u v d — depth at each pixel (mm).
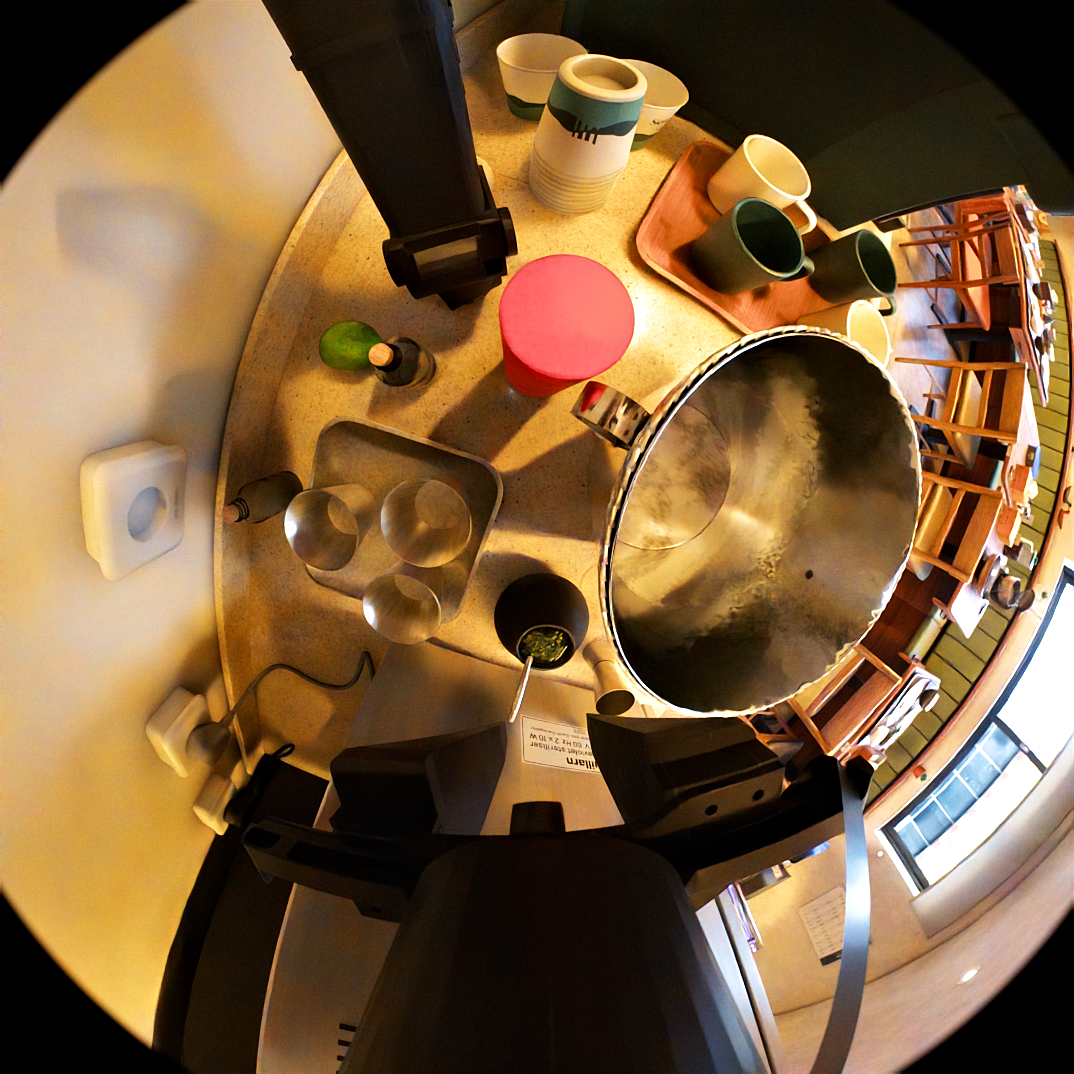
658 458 334
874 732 945
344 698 422
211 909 194
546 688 387
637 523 357
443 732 272
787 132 133
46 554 69
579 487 341
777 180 182
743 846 55
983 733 783
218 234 115
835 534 221
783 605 245
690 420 321
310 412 291
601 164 164
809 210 173
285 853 51
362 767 70
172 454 152
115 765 116
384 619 306
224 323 175
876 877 848
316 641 385
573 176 180
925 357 1091
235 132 58
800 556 252
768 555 283
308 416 292
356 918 104
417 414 304
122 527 119
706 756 68
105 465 97
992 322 762
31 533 55
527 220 243
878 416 145
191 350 155
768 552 284
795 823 56
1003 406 521
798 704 1110
